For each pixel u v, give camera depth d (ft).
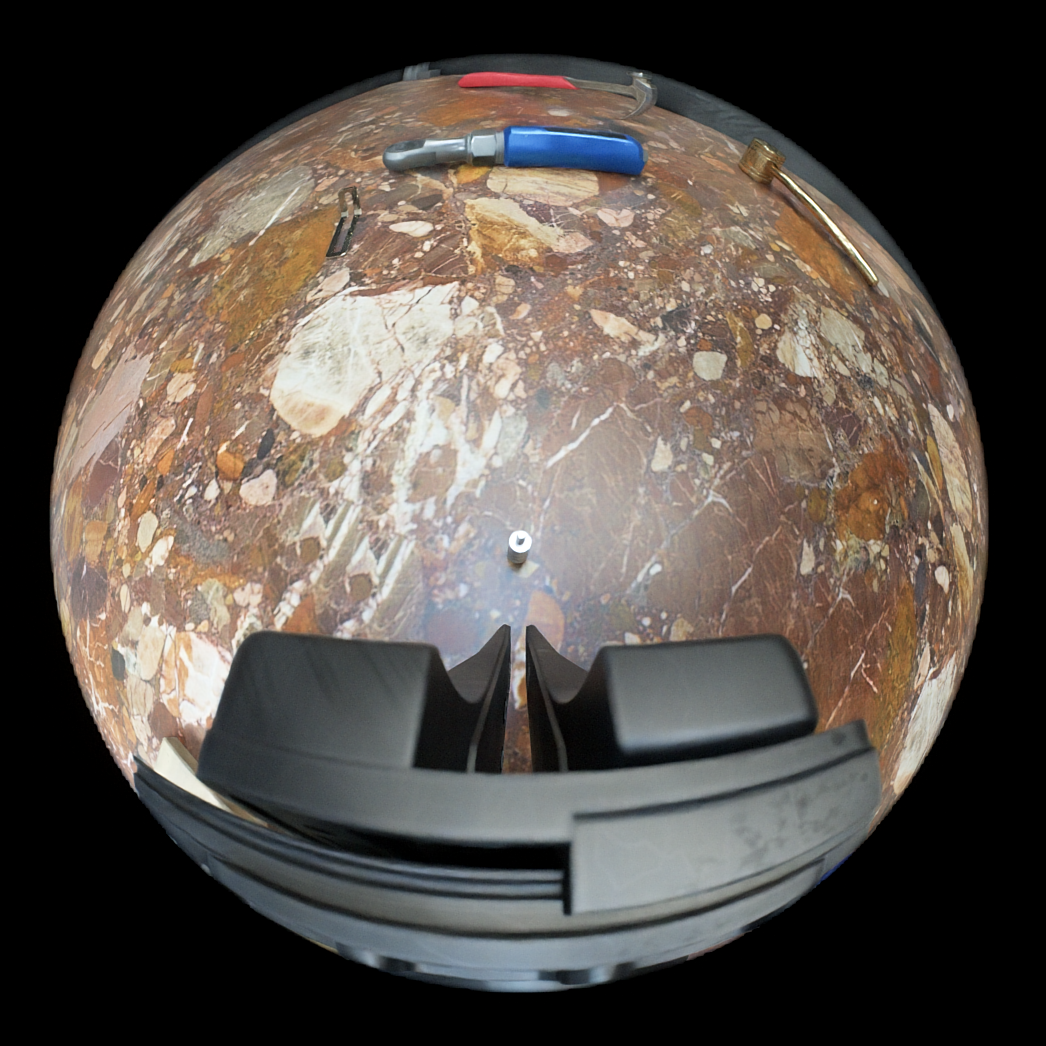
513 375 0.699
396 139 1.027
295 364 0.688
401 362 0.696
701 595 0.604
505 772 0.515
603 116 1.210
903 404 0.789
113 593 0.531
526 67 1.449
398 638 0.562
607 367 0.717
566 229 0.843
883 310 0.936
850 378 0.782
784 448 0.696
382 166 0.941
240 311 0.731
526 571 0.601
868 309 0.910
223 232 0.848
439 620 0.573
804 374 0.762
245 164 1.088
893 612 0.611
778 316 0.814
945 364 0.958
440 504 0.623
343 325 0.719
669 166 1.041
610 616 0.588
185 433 0.636
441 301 0.745
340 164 0.960
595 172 0.964
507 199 0.877
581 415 0.682
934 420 0.801
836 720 0.547
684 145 1.163
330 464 0.632
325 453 0.637
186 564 0.566
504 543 0.611
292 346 0.701
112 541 0.560
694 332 0.763
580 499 0.638
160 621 0.531
